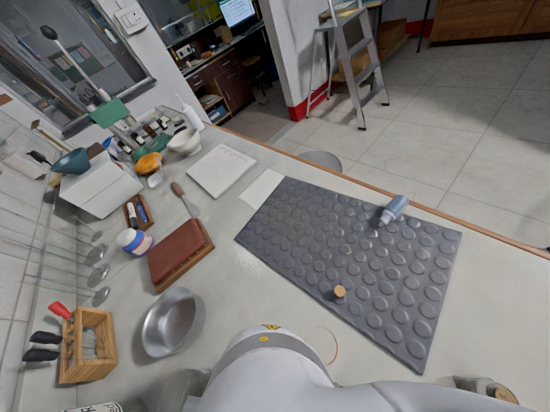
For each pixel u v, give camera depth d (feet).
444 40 7.002
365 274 0.884
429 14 7.659
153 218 1.692
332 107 7.082
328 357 0.758
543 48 5.458
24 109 2.988
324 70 6.996
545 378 0.574
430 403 0.186
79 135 3.506
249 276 1.072
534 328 0.639
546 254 0.743
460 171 3.985
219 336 0.931
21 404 0.807
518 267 0.744
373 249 0.940
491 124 4.449
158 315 1.030
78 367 0.862
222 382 0.270
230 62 8.115
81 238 1.863
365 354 0.730
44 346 1.021
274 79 10.554
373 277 0.866
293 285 0.968
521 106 4.492
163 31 17.250
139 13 3.286
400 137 5.099
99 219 1.977
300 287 0.951
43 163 2.304
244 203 1.444
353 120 6.199
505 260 0.769
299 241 1.092
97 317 1.148
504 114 4.505
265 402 0.213
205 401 0.254
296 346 0.347
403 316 0.752
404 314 0.755
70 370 0.854
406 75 6.831
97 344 1.083
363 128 5.673
